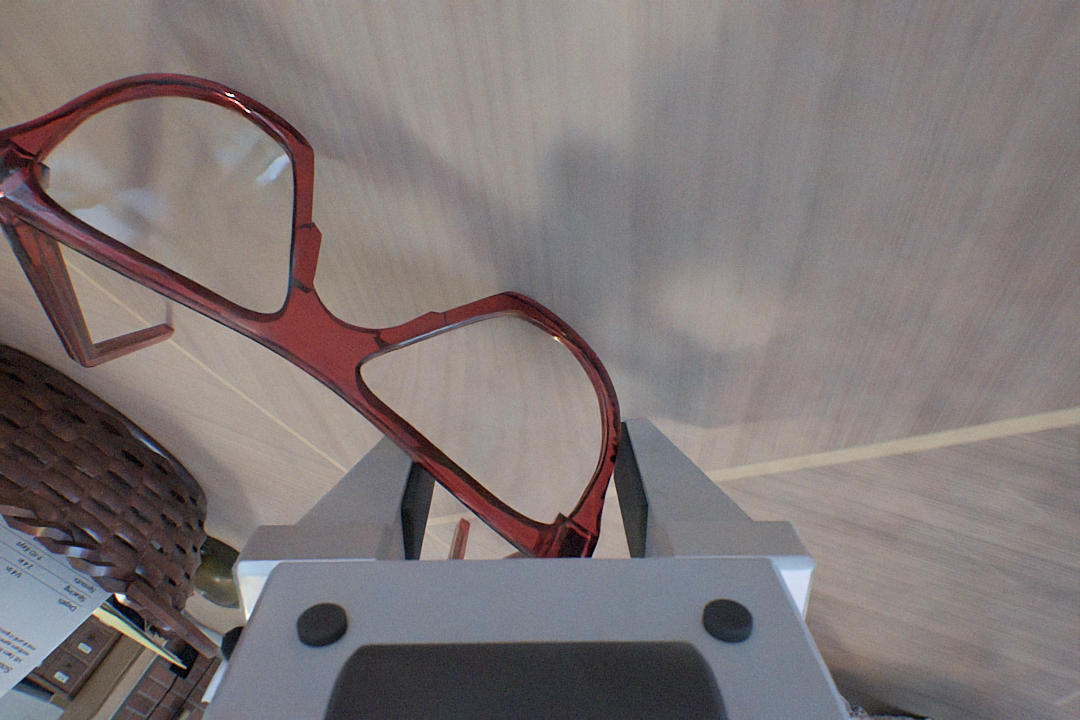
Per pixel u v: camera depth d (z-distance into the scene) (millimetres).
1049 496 134
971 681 198
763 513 180
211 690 1261
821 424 147
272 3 127
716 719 62
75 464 379
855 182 105
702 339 143
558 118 119
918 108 93
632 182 122
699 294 135
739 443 163
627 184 123
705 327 140
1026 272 103
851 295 120
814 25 91
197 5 136
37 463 328
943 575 167
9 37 170
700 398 157
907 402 132
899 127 96
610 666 67
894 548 167
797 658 84
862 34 90
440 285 168
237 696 79
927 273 111
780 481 167
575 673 66
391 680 65
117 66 160
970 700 206
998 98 88
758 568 98
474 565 99
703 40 99
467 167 136
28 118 194
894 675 215
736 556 110
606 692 64
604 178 124
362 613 91
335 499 130
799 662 83
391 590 95
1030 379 116
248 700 79
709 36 99
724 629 86
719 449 168
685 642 74
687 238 126
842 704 79
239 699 79
